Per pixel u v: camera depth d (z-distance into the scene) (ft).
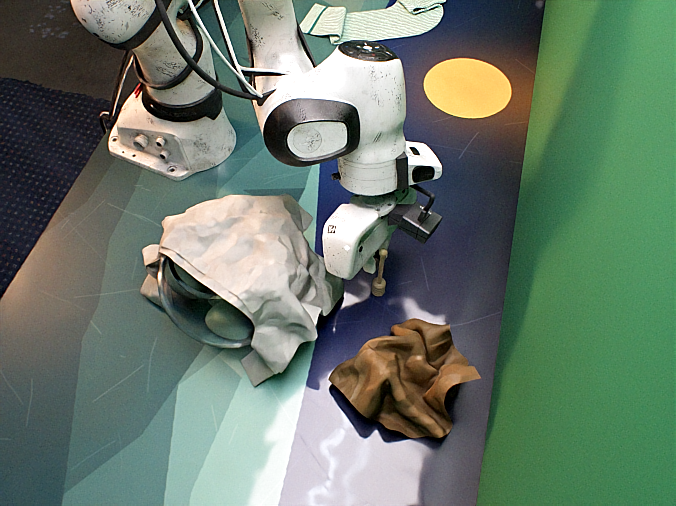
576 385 1.596
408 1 4.580
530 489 1.842
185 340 3.197
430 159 2.815
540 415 1.920
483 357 3.152
